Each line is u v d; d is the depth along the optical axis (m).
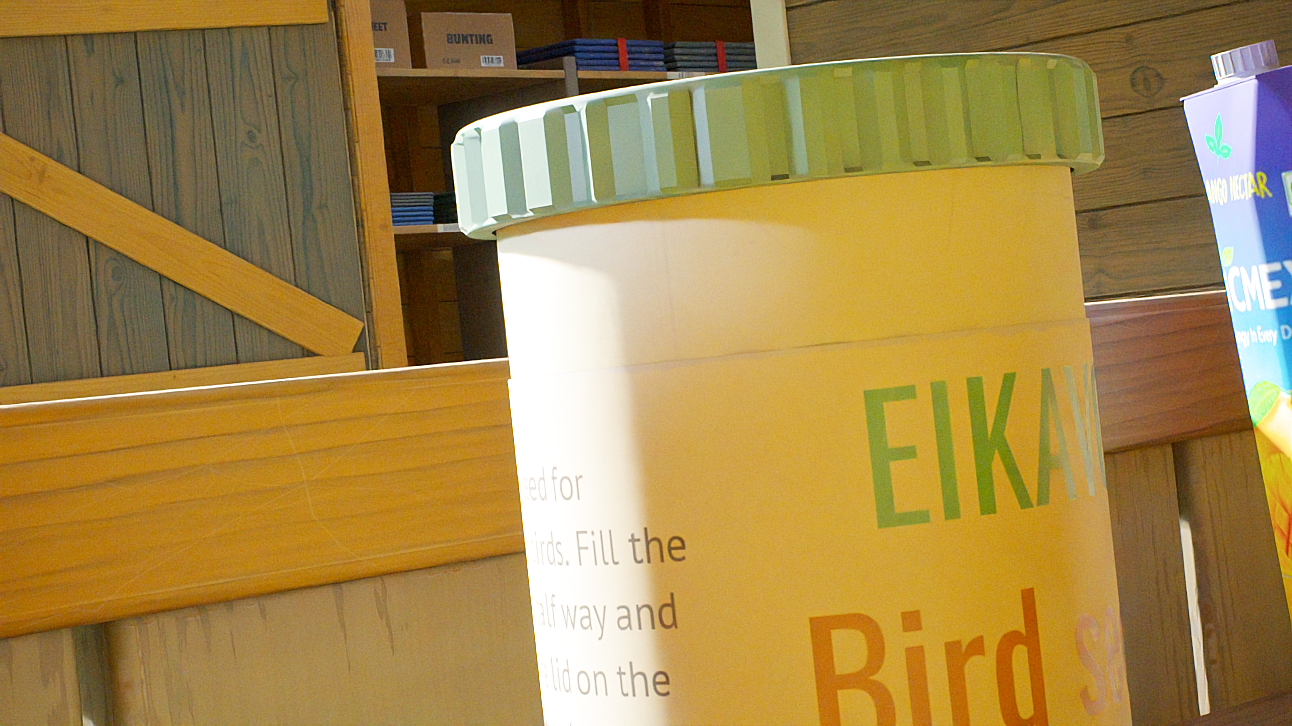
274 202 5.389
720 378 0.378
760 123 0.373
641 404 0.384
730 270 0.378
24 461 0.464
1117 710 0.402
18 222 5.178
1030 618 0.385
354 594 0.560
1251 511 0.816
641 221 0.382
